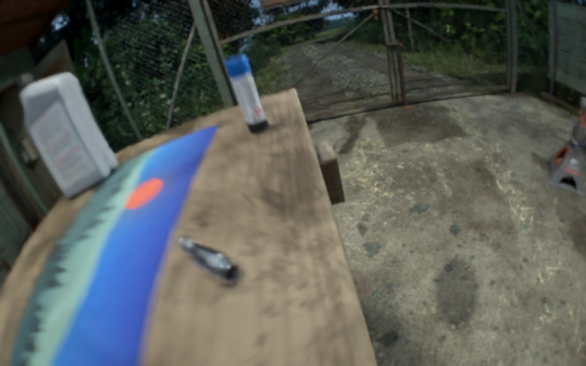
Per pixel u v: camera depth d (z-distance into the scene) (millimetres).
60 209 292
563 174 935
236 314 101
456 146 1553
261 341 88
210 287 117
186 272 129
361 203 1324
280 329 92
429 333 684
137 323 99
